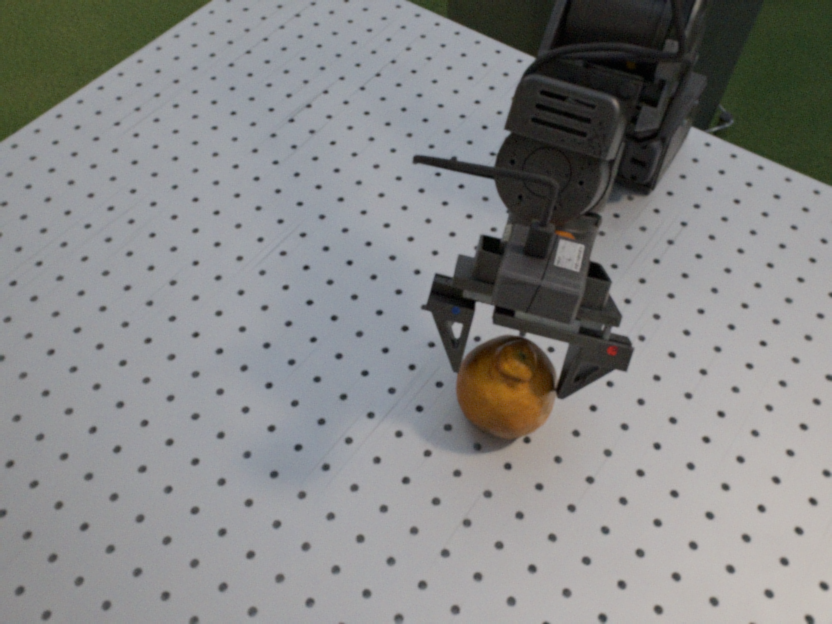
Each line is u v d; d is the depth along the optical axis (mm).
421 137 755
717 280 659
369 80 801
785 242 682
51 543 535
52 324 634
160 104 780
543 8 1382
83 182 721
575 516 545
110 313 640
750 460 568
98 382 604
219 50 827
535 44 1446
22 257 672
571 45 447
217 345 623
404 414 588
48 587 518
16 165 733
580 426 583
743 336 628
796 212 701
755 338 627
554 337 500
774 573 524
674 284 657
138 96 787
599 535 537
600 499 551
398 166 733
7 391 600
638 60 443
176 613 509
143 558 529
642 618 507
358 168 732
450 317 529
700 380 605
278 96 787
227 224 693
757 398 597
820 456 570
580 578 521
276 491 555
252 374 608
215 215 699
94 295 650
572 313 399
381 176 726
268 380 605
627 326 633
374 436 578
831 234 687
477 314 639
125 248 678
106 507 548
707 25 1548
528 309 405
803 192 714
